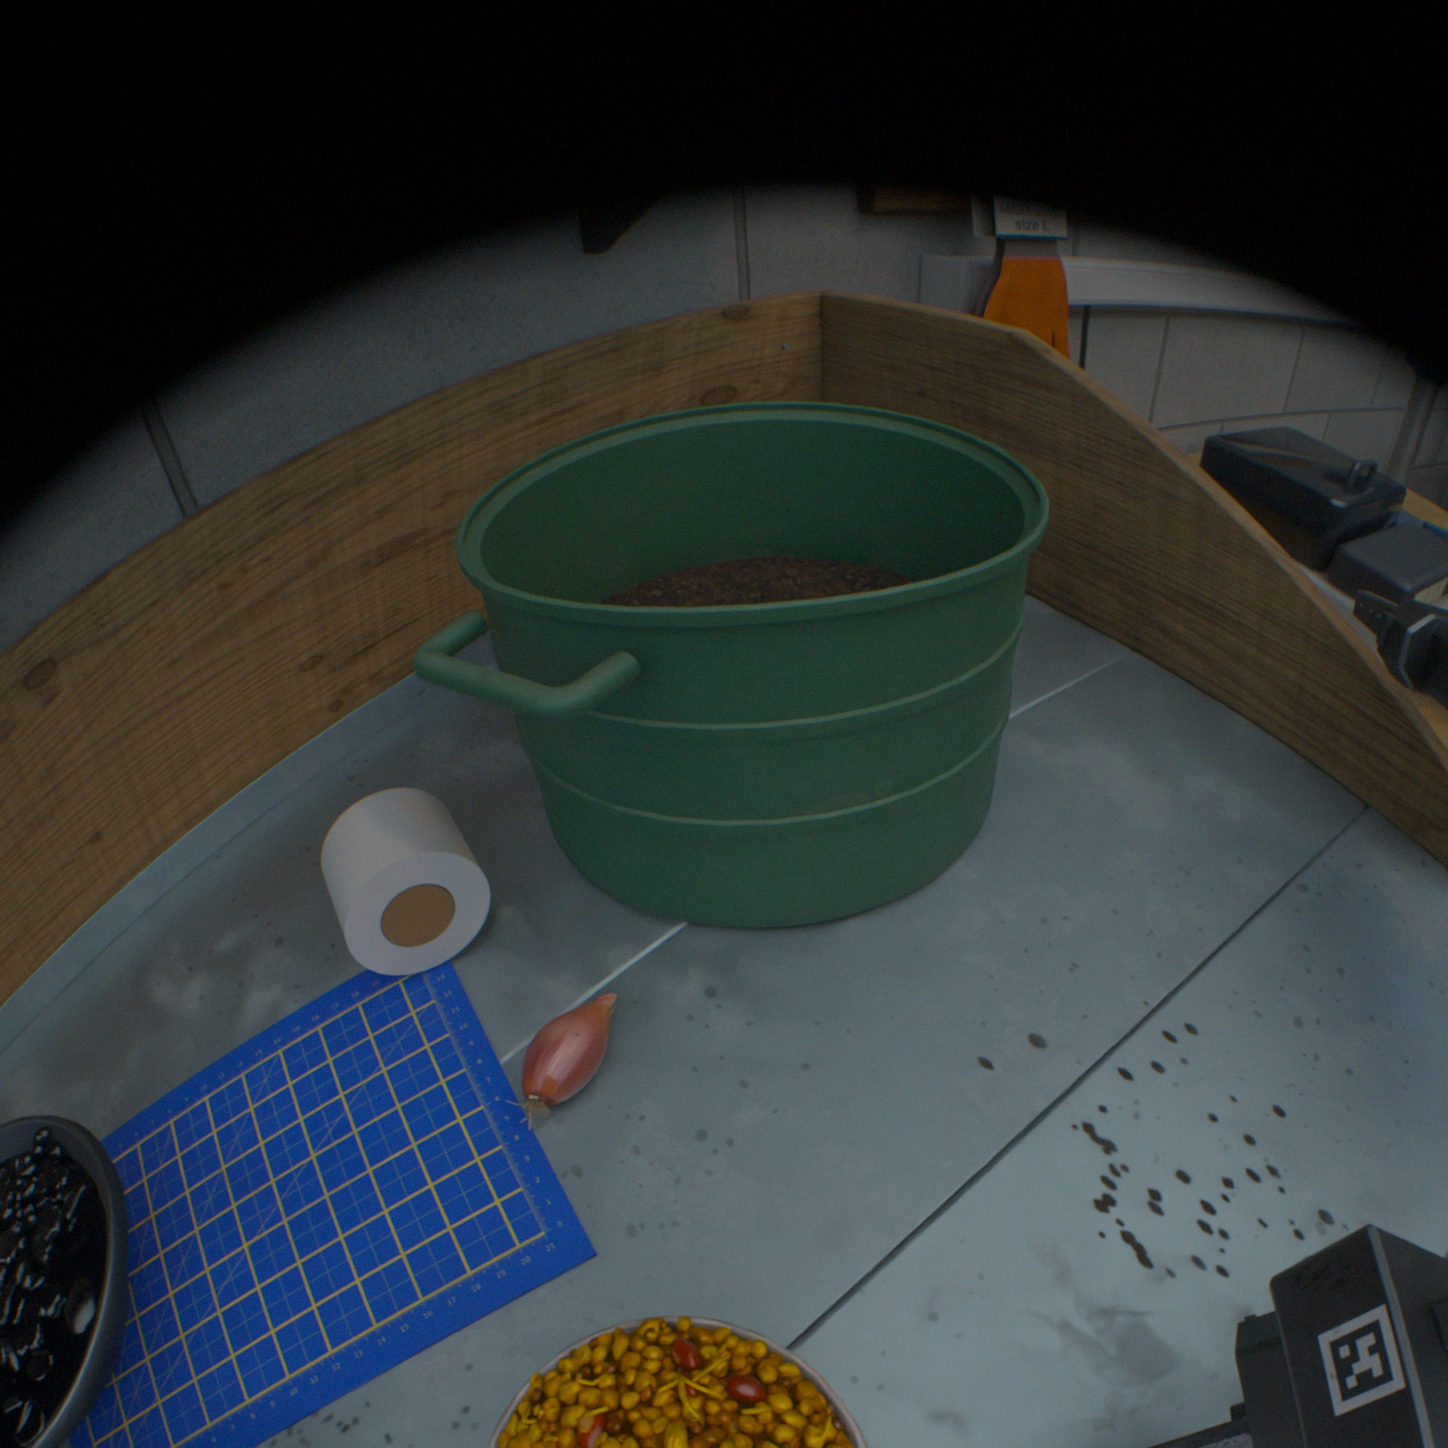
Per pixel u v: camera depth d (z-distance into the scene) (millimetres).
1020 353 416
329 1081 474
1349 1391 192
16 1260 379
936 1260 439
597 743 389
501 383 395
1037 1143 458
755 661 330
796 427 401
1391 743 488
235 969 509
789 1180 453
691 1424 320
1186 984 489
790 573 479
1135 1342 425
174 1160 462
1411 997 489
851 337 478
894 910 505
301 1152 461
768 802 408
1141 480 458
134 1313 433
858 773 401
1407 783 502
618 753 389
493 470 456
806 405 388
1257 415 925
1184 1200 447
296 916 520
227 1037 492
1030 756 548
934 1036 478
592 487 407
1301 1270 210
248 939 516
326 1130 464
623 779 405
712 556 493
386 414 372
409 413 376
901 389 504
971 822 493
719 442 410
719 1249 443
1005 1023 480
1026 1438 413
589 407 453
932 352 455
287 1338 428
